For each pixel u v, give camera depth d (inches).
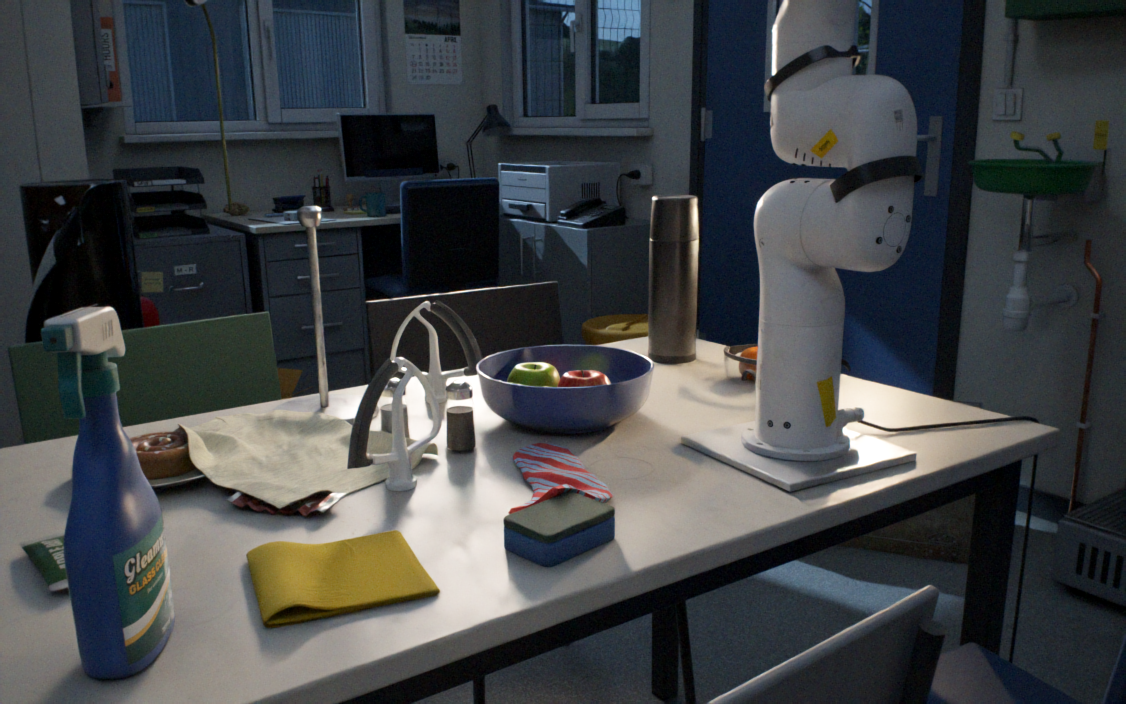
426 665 30.30
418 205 151.04
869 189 39.27
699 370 61.90
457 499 41.47
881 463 44.11
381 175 176.45
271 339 66.04
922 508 46.67
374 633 30.84
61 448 48.97
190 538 38.14
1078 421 105.01
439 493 42.18
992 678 47.62
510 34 186.41
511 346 74.91
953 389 116.91
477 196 155.64
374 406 40.67
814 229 41.30
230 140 169.09
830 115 39.63
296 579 33.36
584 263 146.75
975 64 107.89
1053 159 97.66
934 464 44.81
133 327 89.29
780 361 44.12
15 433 102.66
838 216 40.21
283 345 153.88
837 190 40.10
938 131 113.21
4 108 96.10
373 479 43.72
